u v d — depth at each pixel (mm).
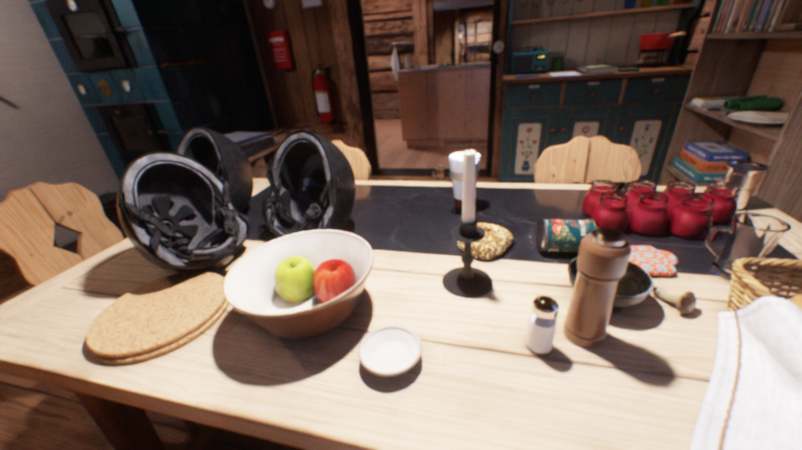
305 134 724
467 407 414
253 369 491
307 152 782
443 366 470
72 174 2655
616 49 2508
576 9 2455
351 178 755
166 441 1189
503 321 536
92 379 498
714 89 1736
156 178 716
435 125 4151
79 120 2678
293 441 421
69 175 2636
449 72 3823
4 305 680
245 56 3026
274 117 3463
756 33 1318
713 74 1708
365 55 3180
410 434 391
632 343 479
